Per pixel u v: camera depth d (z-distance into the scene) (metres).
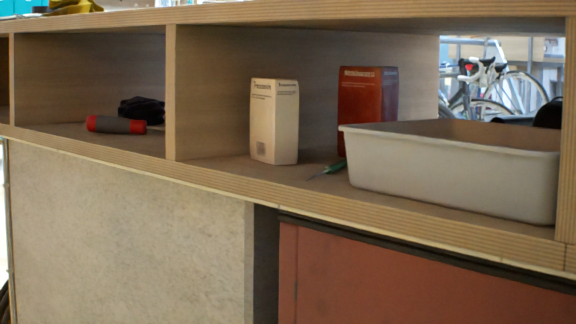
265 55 1.028
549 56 6.381
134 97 1.429
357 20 0.747
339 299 0.805
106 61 1.462
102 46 1.453
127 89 1.500
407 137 0.702
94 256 1.294
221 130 0.993
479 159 0.648
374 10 0.686
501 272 0.649
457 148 0.664
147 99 1.413
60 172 1.374
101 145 1.097
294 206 0.787
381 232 0.722
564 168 0.555
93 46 1.440
